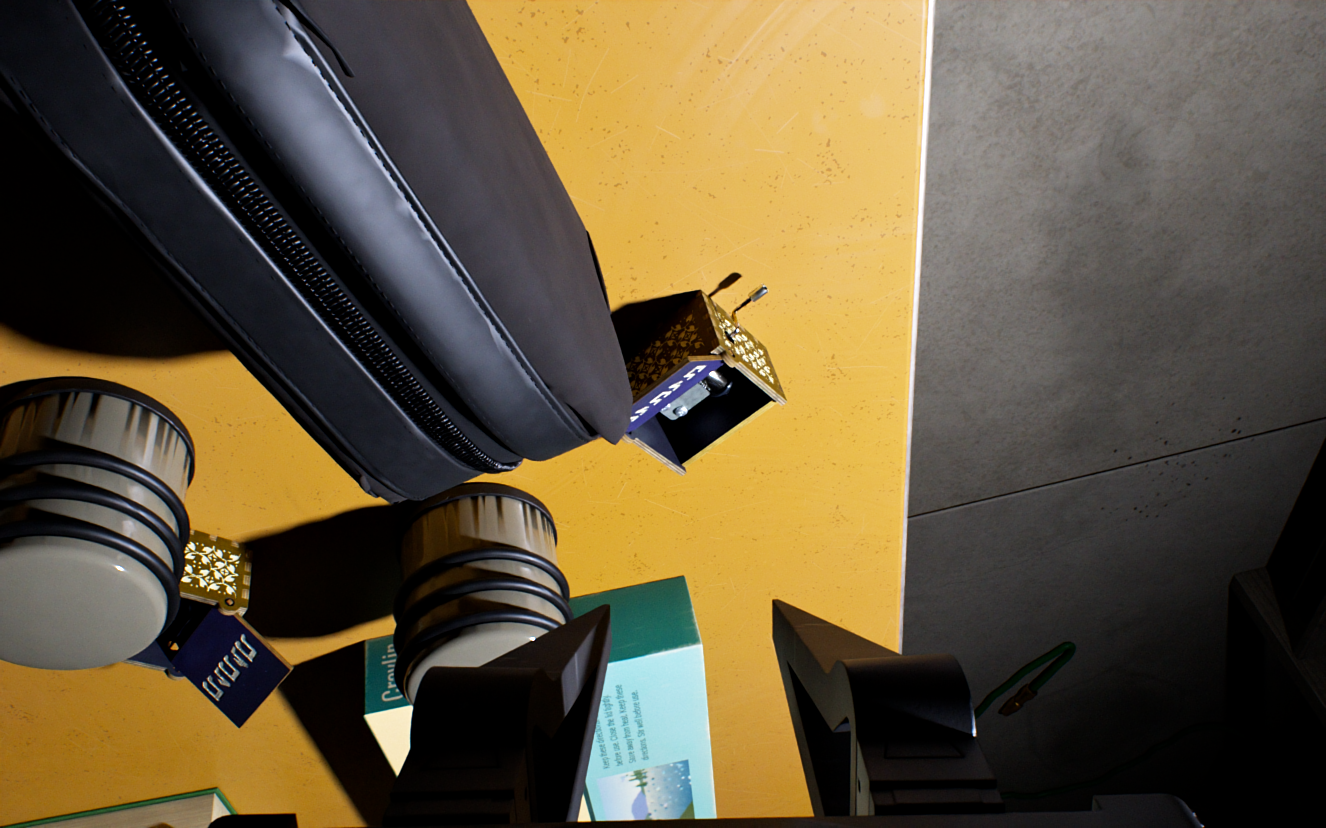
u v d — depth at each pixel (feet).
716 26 1.287
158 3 0.744
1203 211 4.941
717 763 2.668
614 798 2.333
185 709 2.071
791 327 1.660
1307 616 8.093
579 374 1.081
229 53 0.755
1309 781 10.101
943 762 0.547
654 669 1.991
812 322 1.661
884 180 1.496
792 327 1.660
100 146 0.809
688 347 1.526
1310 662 6.895
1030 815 0.512
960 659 7.537
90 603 1.334
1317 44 4.397
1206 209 4.936
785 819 0.446
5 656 1.383
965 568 6.713
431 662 1.580
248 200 0.857
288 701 2.118
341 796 2.423
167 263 0.911
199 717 2.098
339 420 1.063
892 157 1.471
